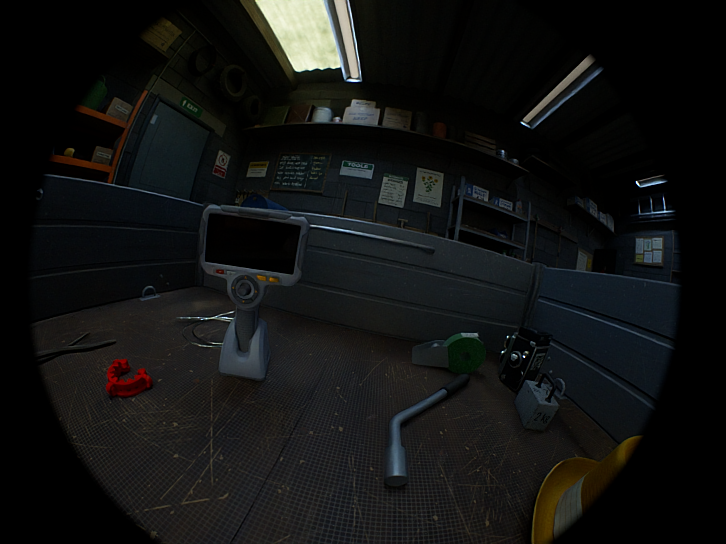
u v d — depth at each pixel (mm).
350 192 2267
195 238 595
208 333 362
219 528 51
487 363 462
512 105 1509
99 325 193
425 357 421
